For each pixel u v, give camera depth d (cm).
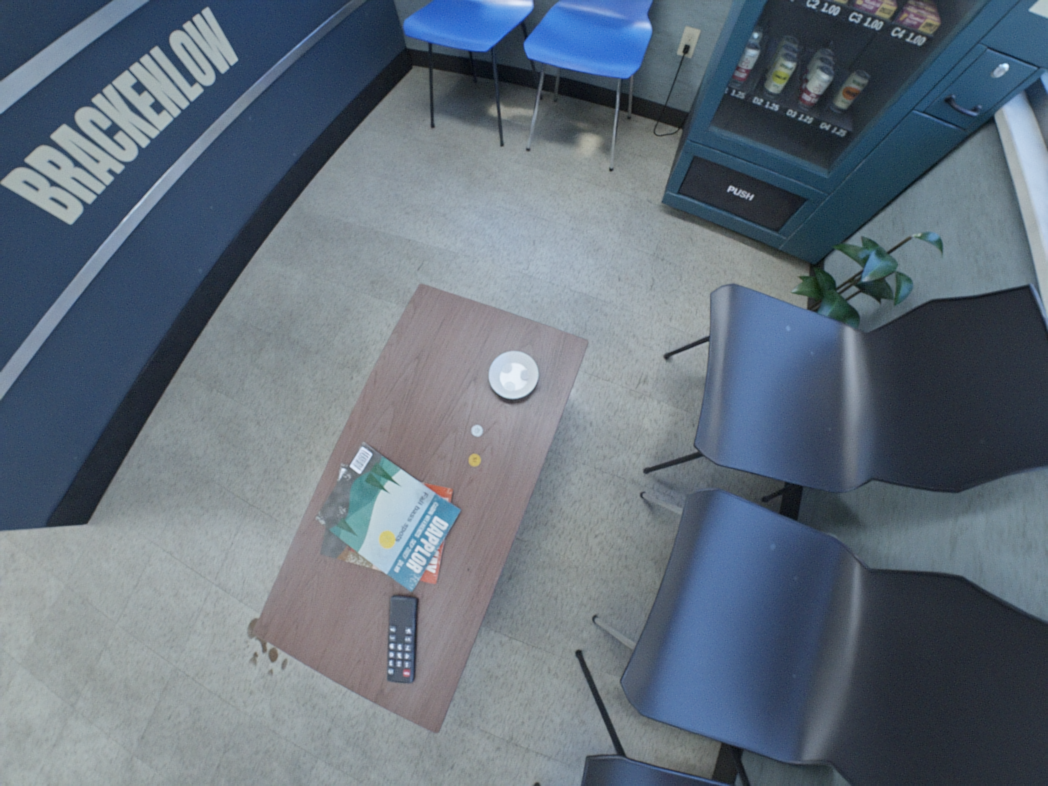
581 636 100.2
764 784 72.0
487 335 81.9
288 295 133.2
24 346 77.0
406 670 59.2
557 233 143.2
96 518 104.4
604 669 97.3
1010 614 39.7
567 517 111.2
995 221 65.8
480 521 70.1
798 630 62.4
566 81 165.6
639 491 113.9
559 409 77.2
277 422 117.5
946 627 46.5
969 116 72.4
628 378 125.2
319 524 68.6
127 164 85.9
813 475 69.9
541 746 90.2
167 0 78.5
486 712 92.8
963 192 75.5
